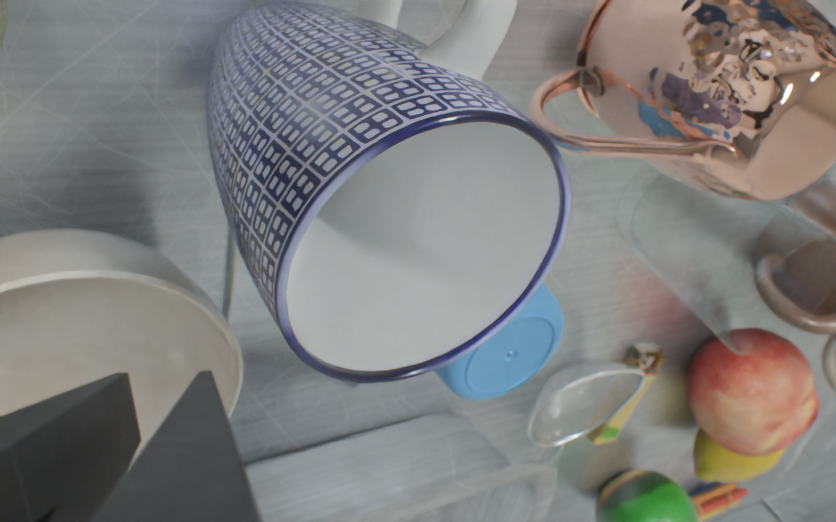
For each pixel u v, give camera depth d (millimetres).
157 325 303
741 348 529
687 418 637
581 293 460
